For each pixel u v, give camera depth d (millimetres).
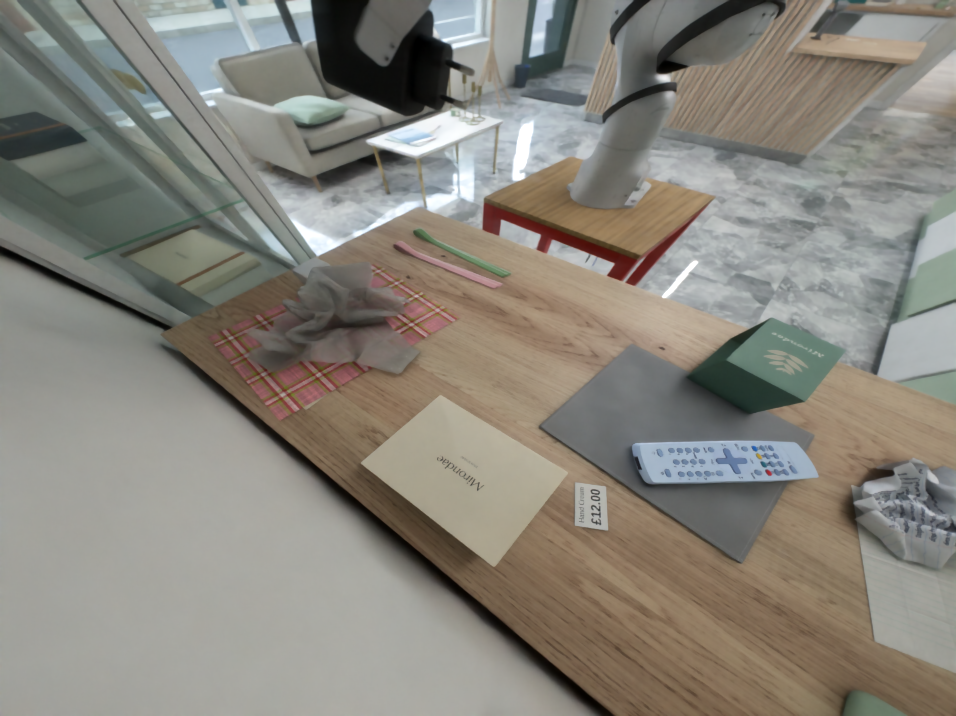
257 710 105
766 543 306
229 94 1961
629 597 282
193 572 139
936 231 1736
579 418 380
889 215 2081
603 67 2672
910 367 1206
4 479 124
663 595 283
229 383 418
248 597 145
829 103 2168
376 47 154
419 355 443
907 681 250
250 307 502
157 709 90
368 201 2240
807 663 256
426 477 291
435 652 196
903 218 2058
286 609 153
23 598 94
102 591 109
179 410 292
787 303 1610
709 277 1733
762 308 1591
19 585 96
